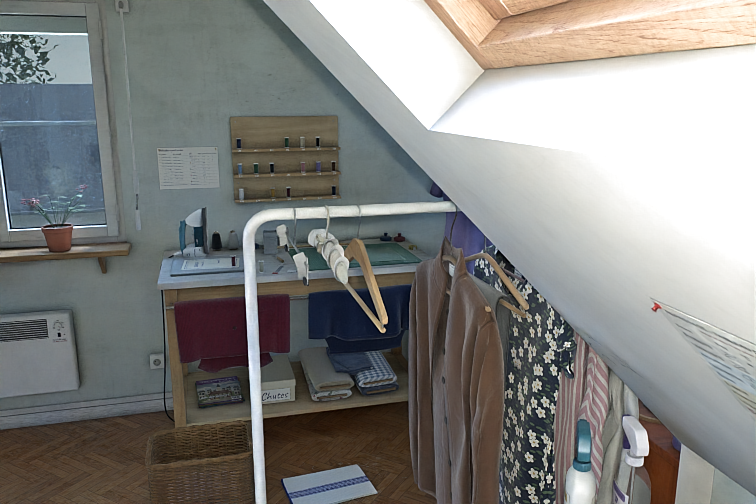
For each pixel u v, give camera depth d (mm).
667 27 514
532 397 1495
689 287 600
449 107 894
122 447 3241
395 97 886
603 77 605
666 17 505
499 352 1334
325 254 1373
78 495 2851
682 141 444
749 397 738
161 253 3436
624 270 716
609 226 635
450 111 878
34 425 3455
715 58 487
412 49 864
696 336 704
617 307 883
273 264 3144
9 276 3271
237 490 2703
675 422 1299
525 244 1015
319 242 1420
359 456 3154
